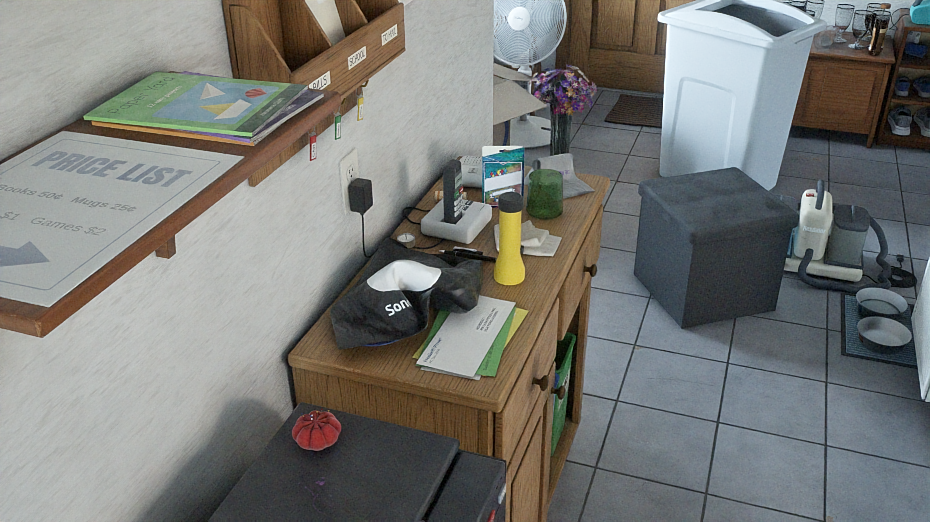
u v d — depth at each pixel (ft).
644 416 8.921
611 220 12.435
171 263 4.073
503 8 13.845
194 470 4.550
